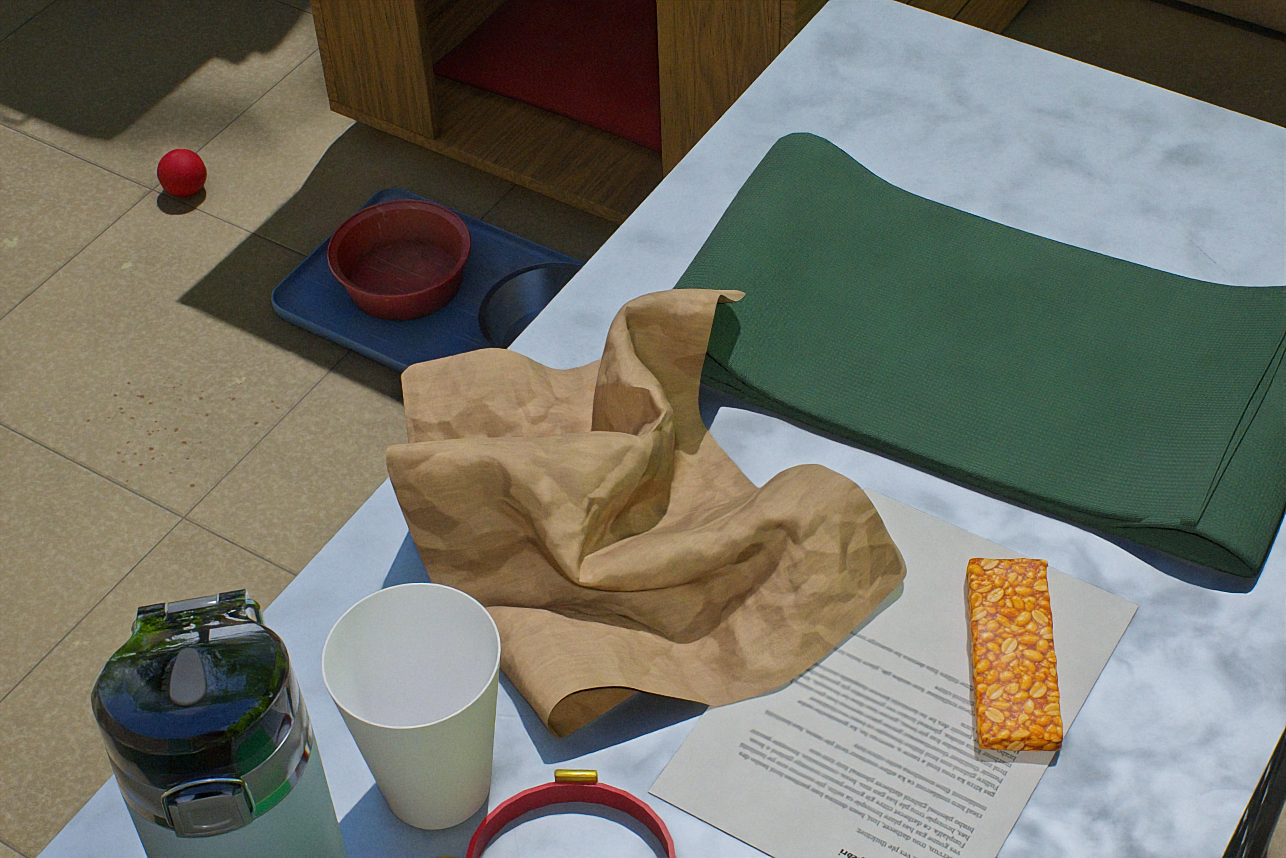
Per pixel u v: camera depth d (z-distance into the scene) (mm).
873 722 1047
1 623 2098
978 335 1221
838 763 1031
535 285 2362
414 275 2425
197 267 2462
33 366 2354
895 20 1459
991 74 1413
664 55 2188
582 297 1273
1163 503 1113
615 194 2432
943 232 1278
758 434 1188
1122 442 1157
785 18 2056
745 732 1045
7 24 2817
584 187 2443
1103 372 1196
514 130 2521
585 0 2596
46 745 1993
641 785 1027
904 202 1299
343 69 2518
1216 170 1335
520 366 1187
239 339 2374
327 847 848
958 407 1183
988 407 1182
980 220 1286
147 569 2141
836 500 1064
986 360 1207
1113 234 1296
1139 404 1174
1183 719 1043
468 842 1007
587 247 2463
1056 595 1099
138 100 2690
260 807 786
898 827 1004
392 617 986
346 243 2414
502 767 1037
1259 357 1168
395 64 2455
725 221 1270
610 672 1036
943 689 1060
